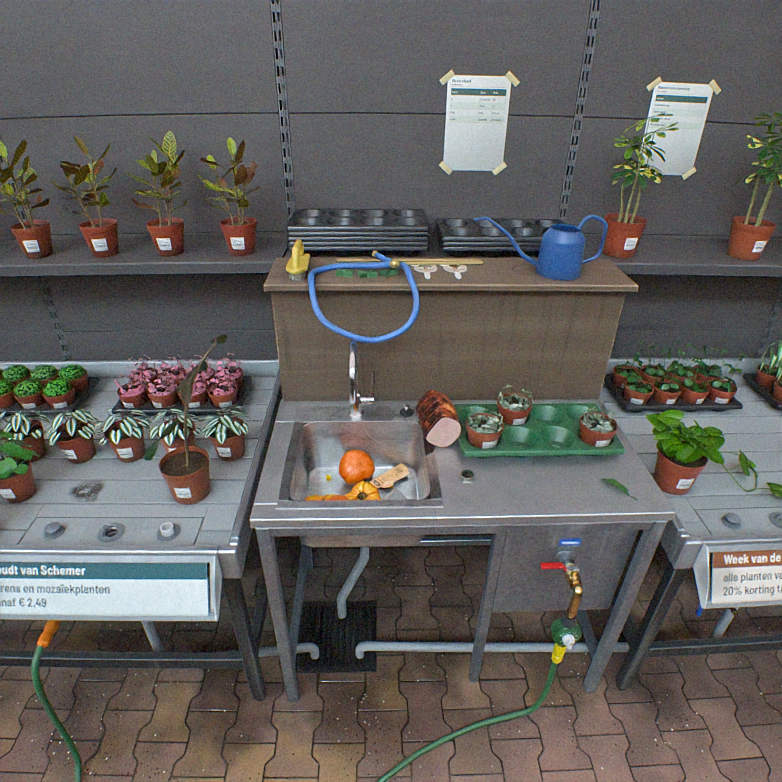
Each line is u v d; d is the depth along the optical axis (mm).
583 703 1757
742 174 1893
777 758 1592
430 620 2028
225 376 1918
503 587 1542
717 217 1977
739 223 1770
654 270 1769
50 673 1813
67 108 1721
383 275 1549
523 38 1657
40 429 1670
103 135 1770
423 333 1625
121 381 2122
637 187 1913
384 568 2237
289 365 1672
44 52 1631
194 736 1654
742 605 1344
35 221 1774
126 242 1899
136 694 1763
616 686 1805
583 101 1757
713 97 1755
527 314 1601
